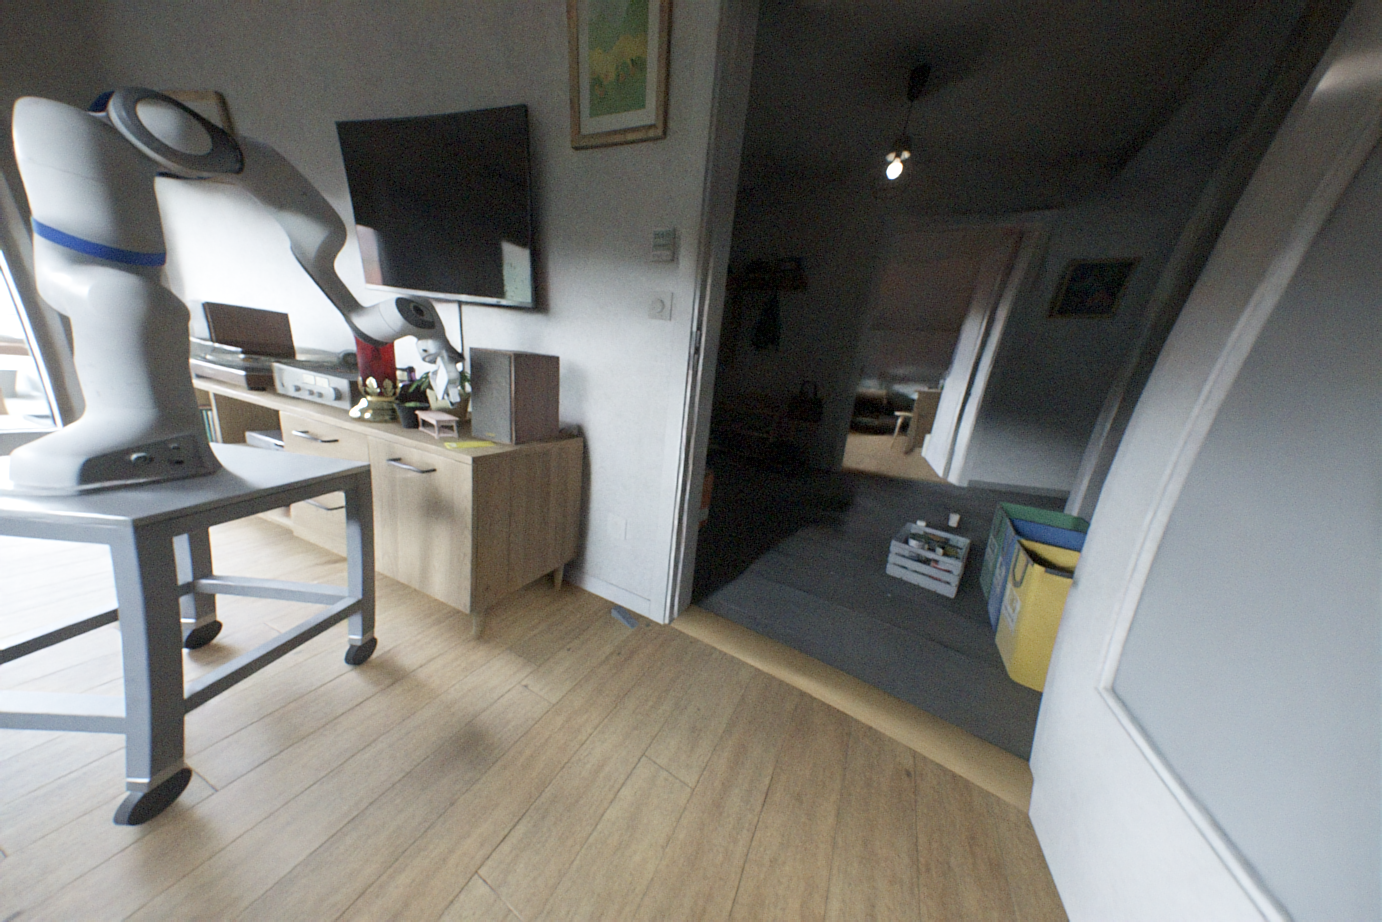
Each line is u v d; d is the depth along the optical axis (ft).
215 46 7.387
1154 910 2.465
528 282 5.157
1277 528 2.130
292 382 5.705
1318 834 1.890
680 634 5.028
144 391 3.314
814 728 4.054
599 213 4.775
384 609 5.159
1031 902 3.206
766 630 5.275
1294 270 2.418
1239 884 2.073
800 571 6.804
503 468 4.375
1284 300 2.422
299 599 4.318
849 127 10.041
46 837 3.270
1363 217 2.235
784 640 5.140
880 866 3.181
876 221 11.969
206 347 7.044
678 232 4.358
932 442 15.971
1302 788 1.936
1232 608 2.247
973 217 11.709
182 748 3.287
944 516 10.226
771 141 10.734
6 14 8.431
